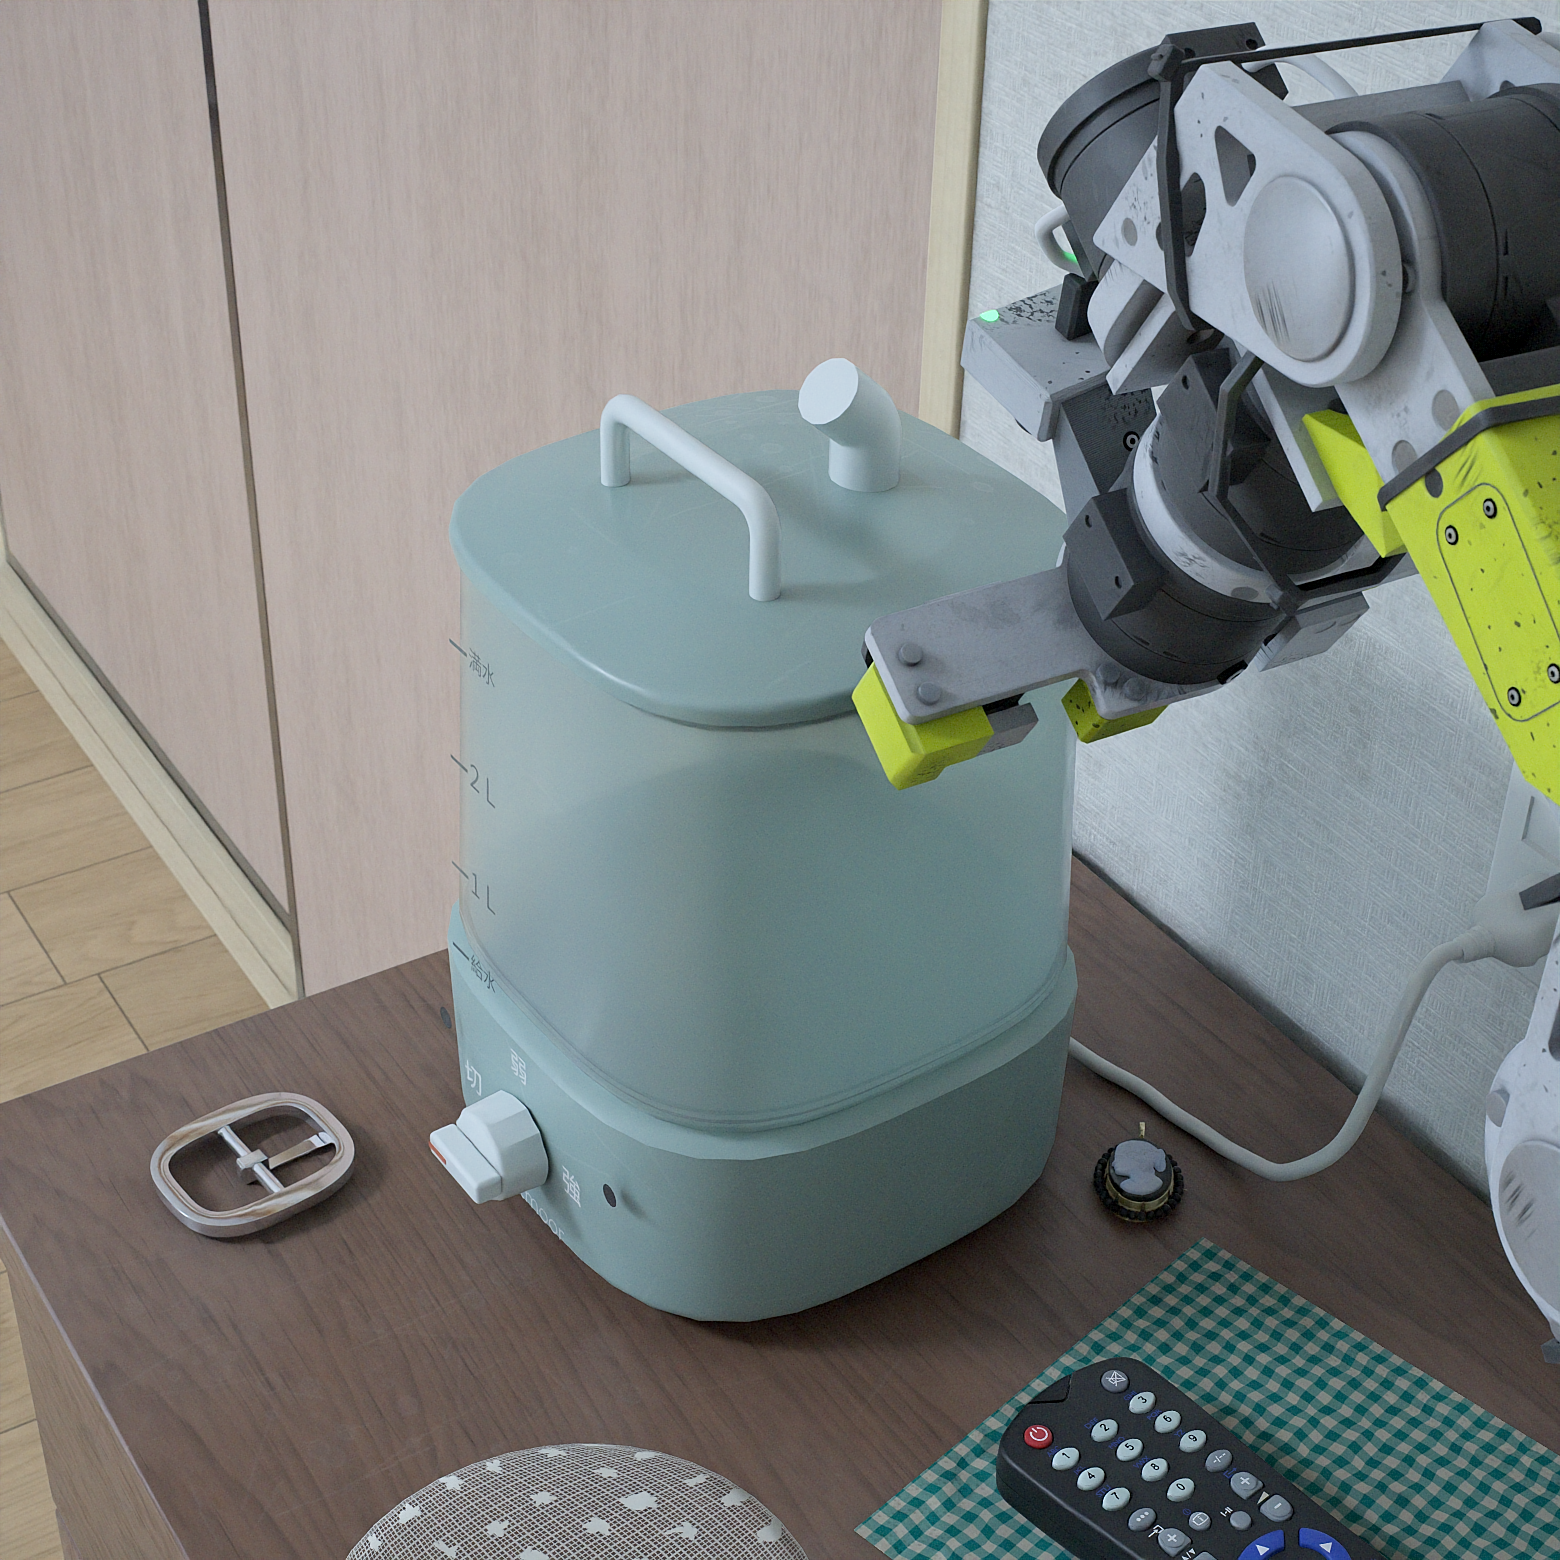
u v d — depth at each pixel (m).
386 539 1.761
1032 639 0.677
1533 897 0.516
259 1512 0.815
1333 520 0.606
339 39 1.588
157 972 2.291
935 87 1.080
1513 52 0.575
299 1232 0.914
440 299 1.571
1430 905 0.937
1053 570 0.687
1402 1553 0.811
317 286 1.736
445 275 1.555
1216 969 1.060
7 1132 0.951
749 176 1.226
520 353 1.497
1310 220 0.529
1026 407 0.683
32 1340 0.982
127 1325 0.877
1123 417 0.685
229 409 2.066
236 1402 0.851
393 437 1.698
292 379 1.827
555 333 1.451
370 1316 0.883
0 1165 0.937
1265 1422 0.852
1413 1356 0.878
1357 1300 0.898
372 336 1.679
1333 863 0.977
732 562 0.786
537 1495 0.819
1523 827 0.874
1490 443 0.508
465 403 1.584
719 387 1.309
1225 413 0.581
